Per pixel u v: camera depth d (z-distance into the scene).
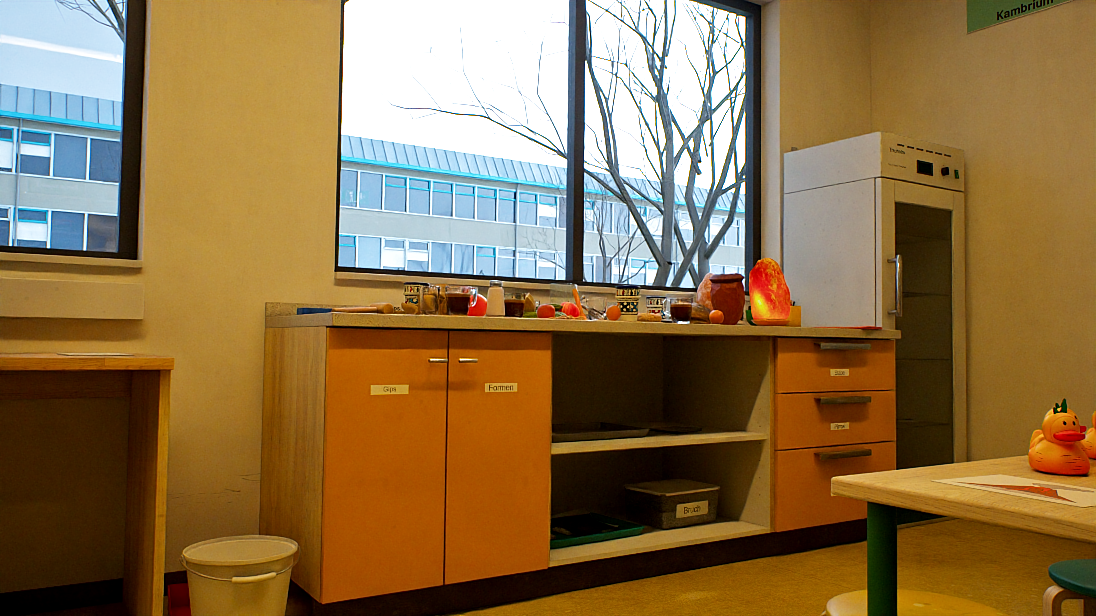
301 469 2.400
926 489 1.114
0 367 1.875
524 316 3.030
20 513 2.412
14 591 2.396
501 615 2.459
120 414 2.558
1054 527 0.955
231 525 2.720
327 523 2.229
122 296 2.523
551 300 3.407
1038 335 3.770
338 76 2.958
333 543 2.235
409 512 2.354
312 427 2.330
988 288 3.969
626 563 2.829
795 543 3.271
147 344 2.604
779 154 4.153
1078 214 3.647
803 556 3.198
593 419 3.474
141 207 2.662
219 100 2.741
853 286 3.752
